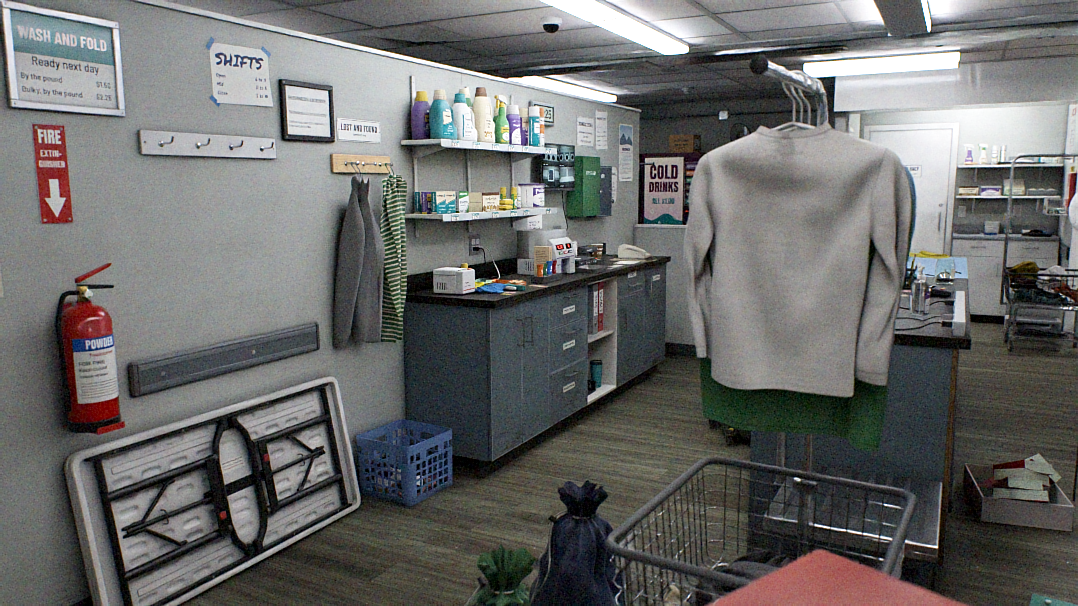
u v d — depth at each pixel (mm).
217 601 2794
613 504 3622
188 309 2905
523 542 3242
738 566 2012
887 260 1661
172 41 2777
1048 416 4944
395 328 3860
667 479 3925
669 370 6228
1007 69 7145
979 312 8211
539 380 4292
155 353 2796
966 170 8576
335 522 3445
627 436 4600
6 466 2375
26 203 2378
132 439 2682
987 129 8436
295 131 3301
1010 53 6748
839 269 1713
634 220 6833
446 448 3804
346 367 3687
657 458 4227
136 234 2702
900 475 2833
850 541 2323
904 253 1659
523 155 4862
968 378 5917
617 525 3398
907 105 7553
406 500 3615
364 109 3684
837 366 1749
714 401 1988
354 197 3515
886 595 987
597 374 5220
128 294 2690
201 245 2938
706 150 10505
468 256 4548
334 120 3513
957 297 3273
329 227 3529
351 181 3519
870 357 1699
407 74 3949
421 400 4047
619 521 3438
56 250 2466
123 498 2667
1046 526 3340
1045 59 7004
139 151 2693
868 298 1704
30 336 2413
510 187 4920
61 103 2442
